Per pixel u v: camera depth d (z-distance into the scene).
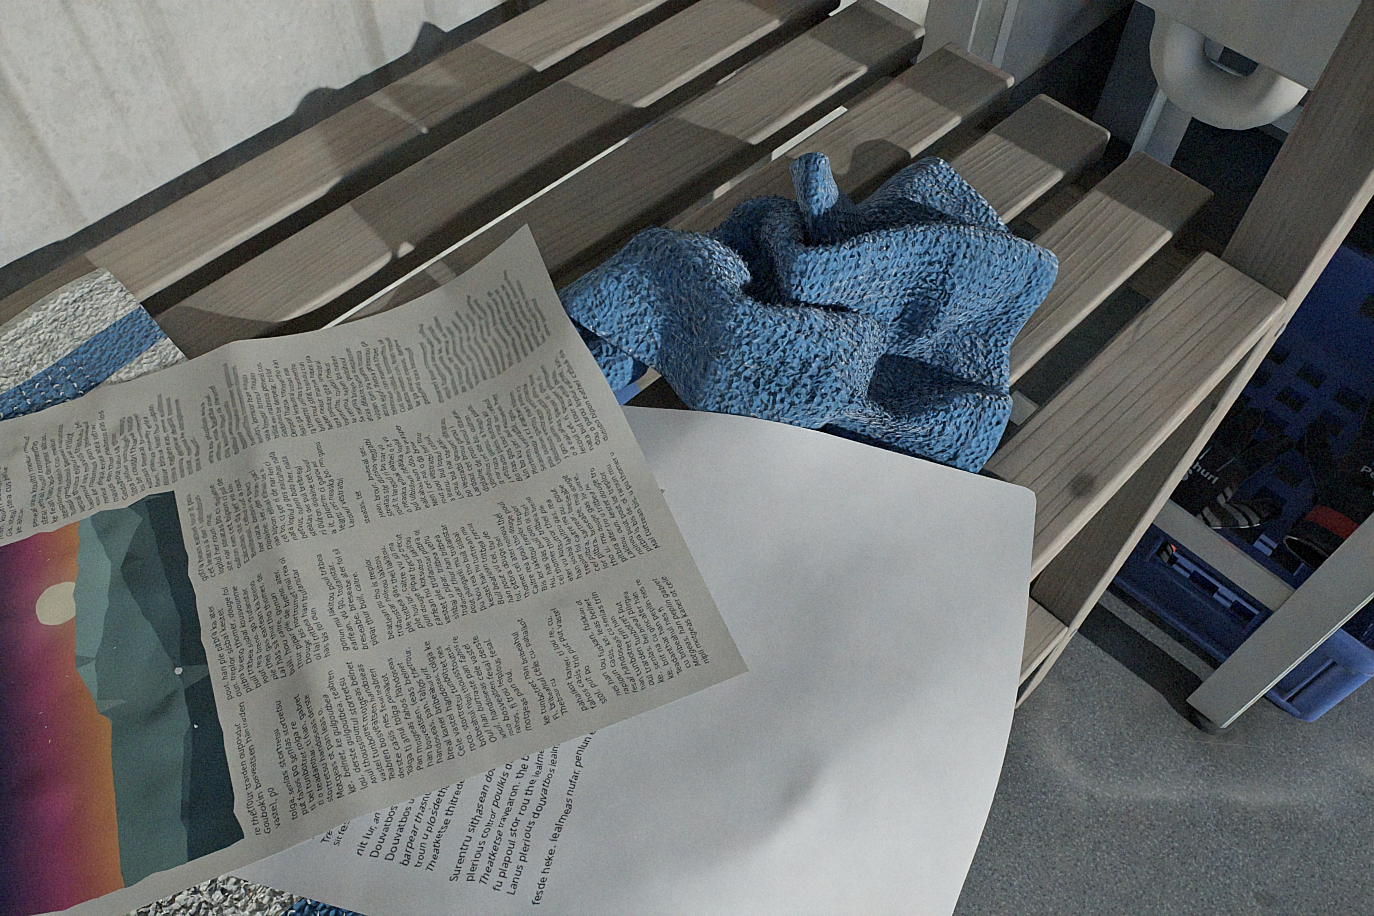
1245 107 0.795
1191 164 1.275
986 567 0.406
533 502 0.422
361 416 0.441
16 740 0.364
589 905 0.335
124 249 0.499
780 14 0.599
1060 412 0.448
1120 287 0.497
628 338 0.440
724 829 0.352
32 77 0.453
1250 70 1.127
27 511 0.415
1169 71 0.824
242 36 0.512
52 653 0.382
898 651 0.388
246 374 0.446
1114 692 0.910
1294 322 1.110
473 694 0.374
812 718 0.374
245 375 0.445
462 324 0.465
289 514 0.406
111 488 0.421
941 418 0.425
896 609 0.396
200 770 0.358
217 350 0.454
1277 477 1.030
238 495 0.413
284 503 0.408
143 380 0.449
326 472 0.421
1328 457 1.008
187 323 0.474
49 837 0.346
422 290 0.485
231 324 0.474
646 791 0.358
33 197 0.486
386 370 0.458
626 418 0.439
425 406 0.447
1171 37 0.806
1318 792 0.861
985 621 0.396
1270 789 0.863
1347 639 0.794
